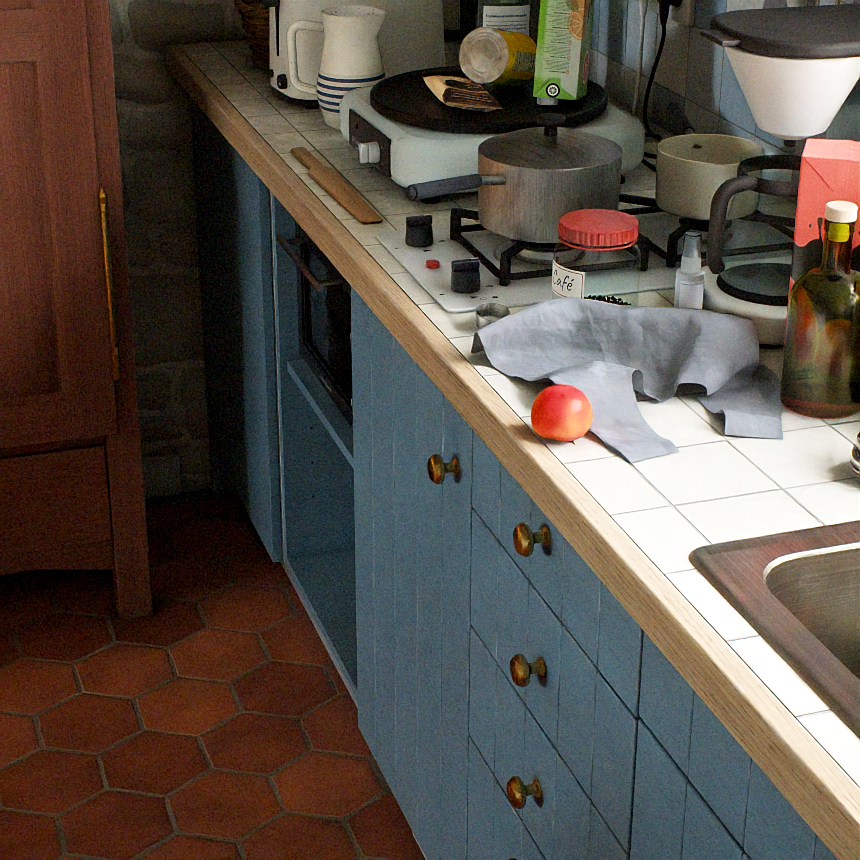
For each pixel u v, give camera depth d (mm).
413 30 2788
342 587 2961
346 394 2639
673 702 1494
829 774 1183
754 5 2370
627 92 2791
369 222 2252
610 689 1629
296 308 2871
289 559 3048
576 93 2384
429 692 2217
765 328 1857
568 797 1775
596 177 2025
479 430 1760
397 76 2546
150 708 2877
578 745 1728
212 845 2556
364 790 2678
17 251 2786
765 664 1308
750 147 2181
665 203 2146
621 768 1627
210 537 3412
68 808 2635
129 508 3046
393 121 2383
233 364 3180
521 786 1841
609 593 1600
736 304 1876
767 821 1352
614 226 1877
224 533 3427
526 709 1867
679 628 1359
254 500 3157
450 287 2028
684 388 1777
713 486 1577
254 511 3170
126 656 3020
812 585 1474
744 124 2439
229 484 3568
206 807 2638
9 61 2665
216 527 3450
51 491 2985
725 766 1411
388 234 2202
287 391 2925
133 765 2734
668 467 1612
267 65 3015
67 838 2570
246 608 3168
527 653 1842
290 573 3037
